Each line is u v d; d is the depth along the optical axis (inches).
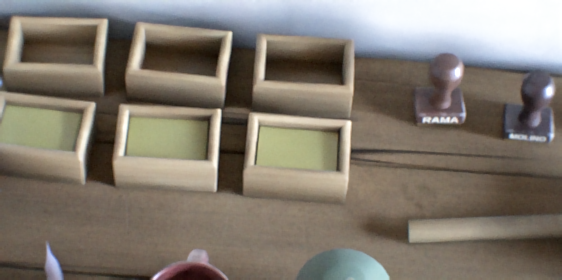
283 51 60.13
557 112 60.06
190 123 57.21
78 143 56.07
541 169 58.30
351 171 57.93
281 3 60.13
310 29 61.35
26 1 61.20
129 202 56.69
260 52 59.09
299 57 60.39
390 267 55.32
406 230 56.35
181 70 60.21
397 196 57.29
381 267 51.38
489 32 60.61
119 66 60.73
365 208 56.90
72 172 56.41
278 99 58.69
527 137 58.58
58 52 60.57
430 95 59.10
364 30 61.13
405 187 57.55
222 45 59.30
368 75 60.88
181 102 59.35
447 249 55.89
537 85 56.44
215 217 56.41
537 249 56.01
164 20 61.58
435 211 56.92
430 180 57.80
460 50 61.72
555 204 57.30
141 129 56.95
